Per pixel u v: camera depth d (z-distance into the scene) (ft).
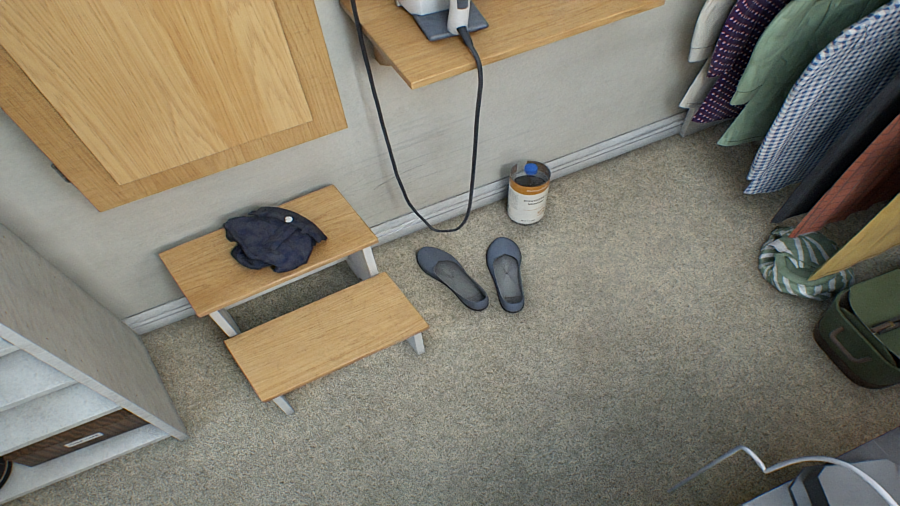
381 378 6.366
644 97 6.795
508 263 6.848
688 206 7.161
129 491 5.941
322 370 5.667
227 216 5.717
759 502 2.938
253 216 5.427
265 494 5.908
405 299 5.948
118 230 5.320
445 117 5.784
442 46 4.113
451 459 6.015
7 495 5.693
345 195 6.143
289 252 5.234
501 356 6.443
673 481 5.896
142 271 5.877
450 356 6.452
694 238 6.985
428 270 6.800
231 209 5.661
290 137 4.337
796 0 4.830
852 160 5.493
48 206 4.818
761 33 5.594
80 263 5.464
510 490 5.886
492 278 6.818
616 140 7.243
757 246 6.929
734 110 6.502
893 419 6.105
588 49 5.794
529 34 4.144
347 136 5.481
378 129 5.563
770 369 6.337
